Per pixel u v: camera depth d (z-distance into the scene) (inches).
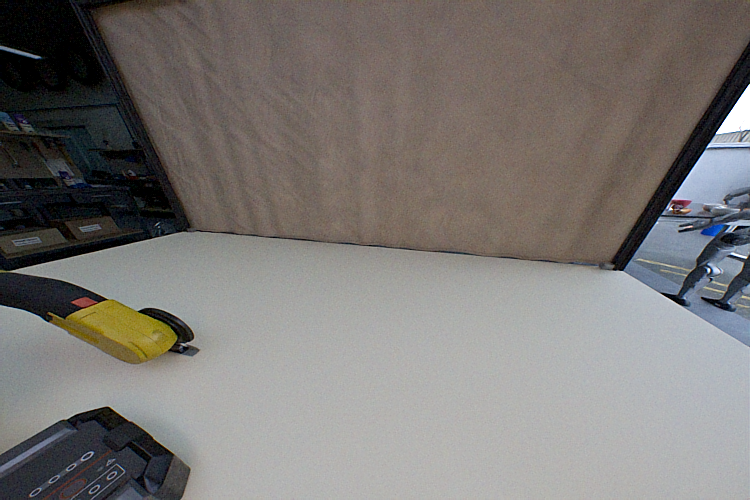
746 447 7.40
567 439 7.58
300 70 19.42
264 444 7.38
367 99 19.42
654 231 144.97
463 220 22.99
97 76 144.78
